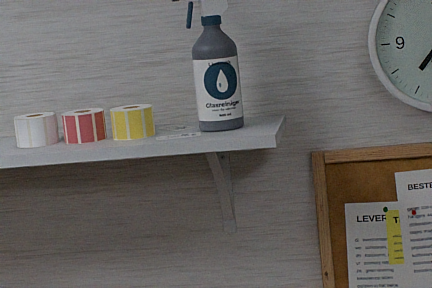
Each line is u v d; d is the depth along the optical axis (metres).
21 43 2.047
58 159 1.847
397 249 2.007
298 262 2.051
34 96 2.062
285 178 2.027
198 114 1.898
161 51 2.016
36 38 2.042
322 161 1.990
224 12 1.989
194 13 1.996
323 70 1.984
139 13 2.009
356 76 1.978
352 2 1.956
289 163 2.021
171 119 2.035
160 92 2.029
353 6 1.957
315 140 2.008
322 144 2.007
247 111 2.014
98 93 2.045
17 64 2.055
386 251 2.011
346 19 1.963
